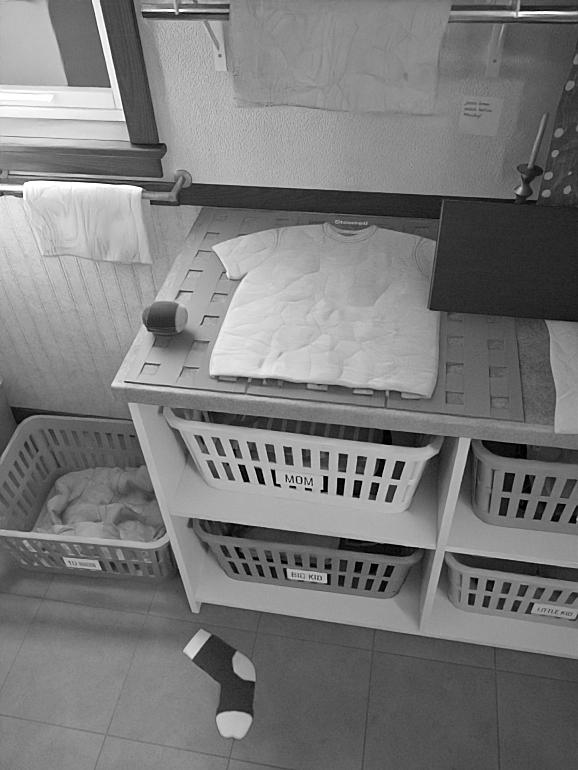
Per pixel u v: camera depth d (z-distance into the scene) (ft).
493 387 3.644
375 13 3.354
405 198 4.836
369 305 4.147
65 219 5.100
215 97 4.573
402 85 3.565
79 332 6.450
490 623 5.447
